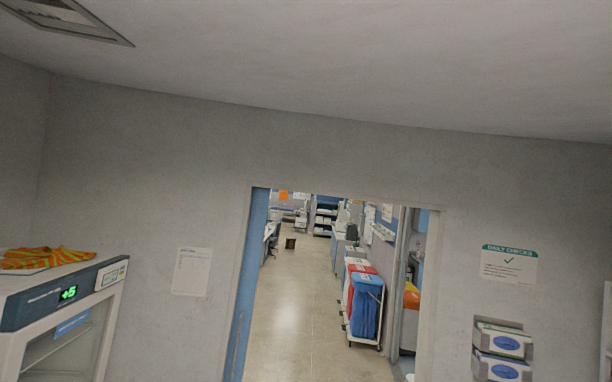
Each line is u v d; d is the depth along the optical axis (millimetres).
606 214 1869
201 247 1896
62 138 1910
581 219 1870
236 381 1942
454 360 1873
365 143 1888
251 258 1947
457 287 1875
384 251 4676
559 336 1867
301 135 1893
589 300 1867
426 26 791
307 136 1893
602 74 990
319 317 4903
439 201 1880
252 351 3801
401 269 3956
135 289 1898
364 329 4223
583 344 1866
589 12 707
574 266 1869
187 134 1902
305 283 6359
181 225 1898
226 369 1943
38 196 1909
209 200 1897
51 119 1911
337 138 1890
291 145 1894
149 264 1899
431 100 1353
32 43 1417
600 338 1865
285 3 766
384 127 1887
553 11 708
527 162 1876
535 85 1102
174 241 1898
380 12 752
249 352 3775
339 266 7029
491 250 1873
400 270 3980
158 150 1903
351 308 4656
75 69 1720
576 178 1872
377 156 1886
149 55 1291
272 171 1894
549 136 1807
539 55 896
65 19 1086
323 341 4222
